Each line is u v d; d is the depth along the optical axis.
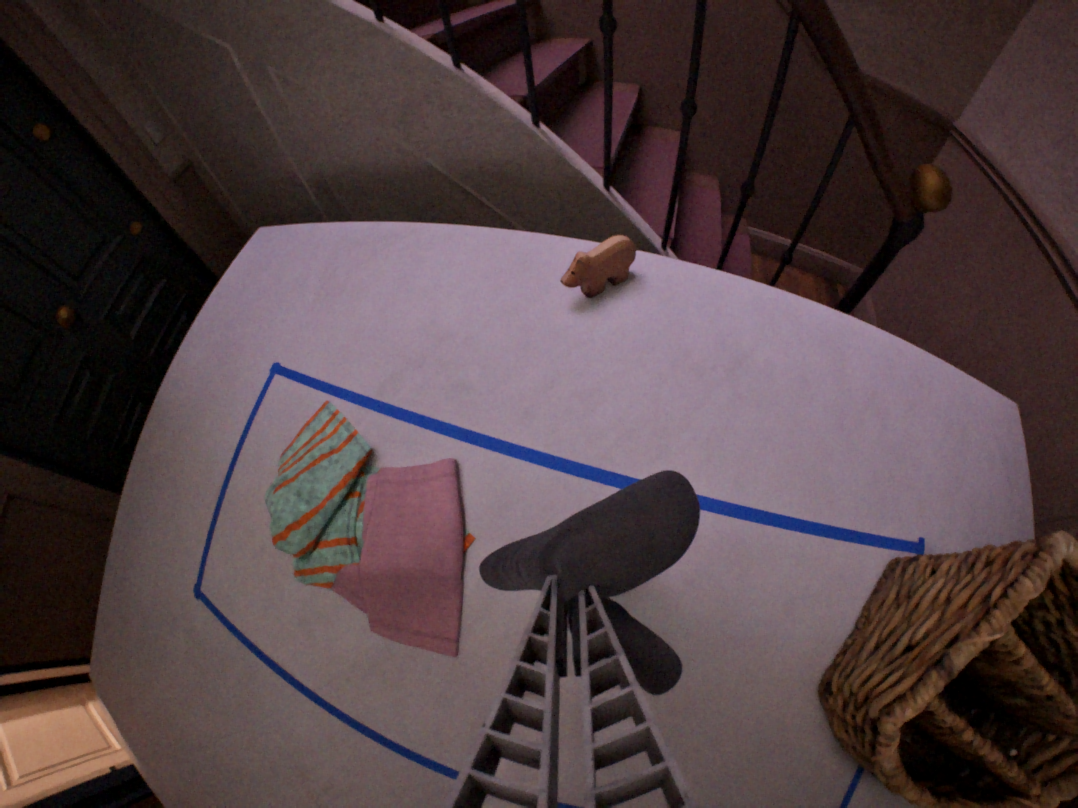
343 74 0.425
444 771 0.267
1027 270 0.352
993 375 0.498
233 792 0.207
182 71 0.327
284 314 0.549
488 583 0.232
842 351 0.435
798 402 0.412
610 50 0.360
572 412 0.432
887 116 0.644
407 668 0.325
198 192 0.711
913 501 0.336
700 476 0.389
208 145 0.568
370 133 0.563
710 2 0.602
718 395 0.425
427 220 0.788
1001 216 0.408
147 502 0.421
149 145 0.455
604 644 0.078
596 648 0.077
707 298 0.484
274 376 0.496
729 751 0.253
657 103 1.046
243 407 0.479
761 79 0.793
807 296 1.411
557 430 0.425
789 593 0.324
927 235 0.784
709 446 0.402
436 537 0.356
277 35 0.317
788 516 0.359
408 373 0.472
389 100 0.486
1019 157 0.292
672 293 0.490
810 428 0.397
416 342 0.491
